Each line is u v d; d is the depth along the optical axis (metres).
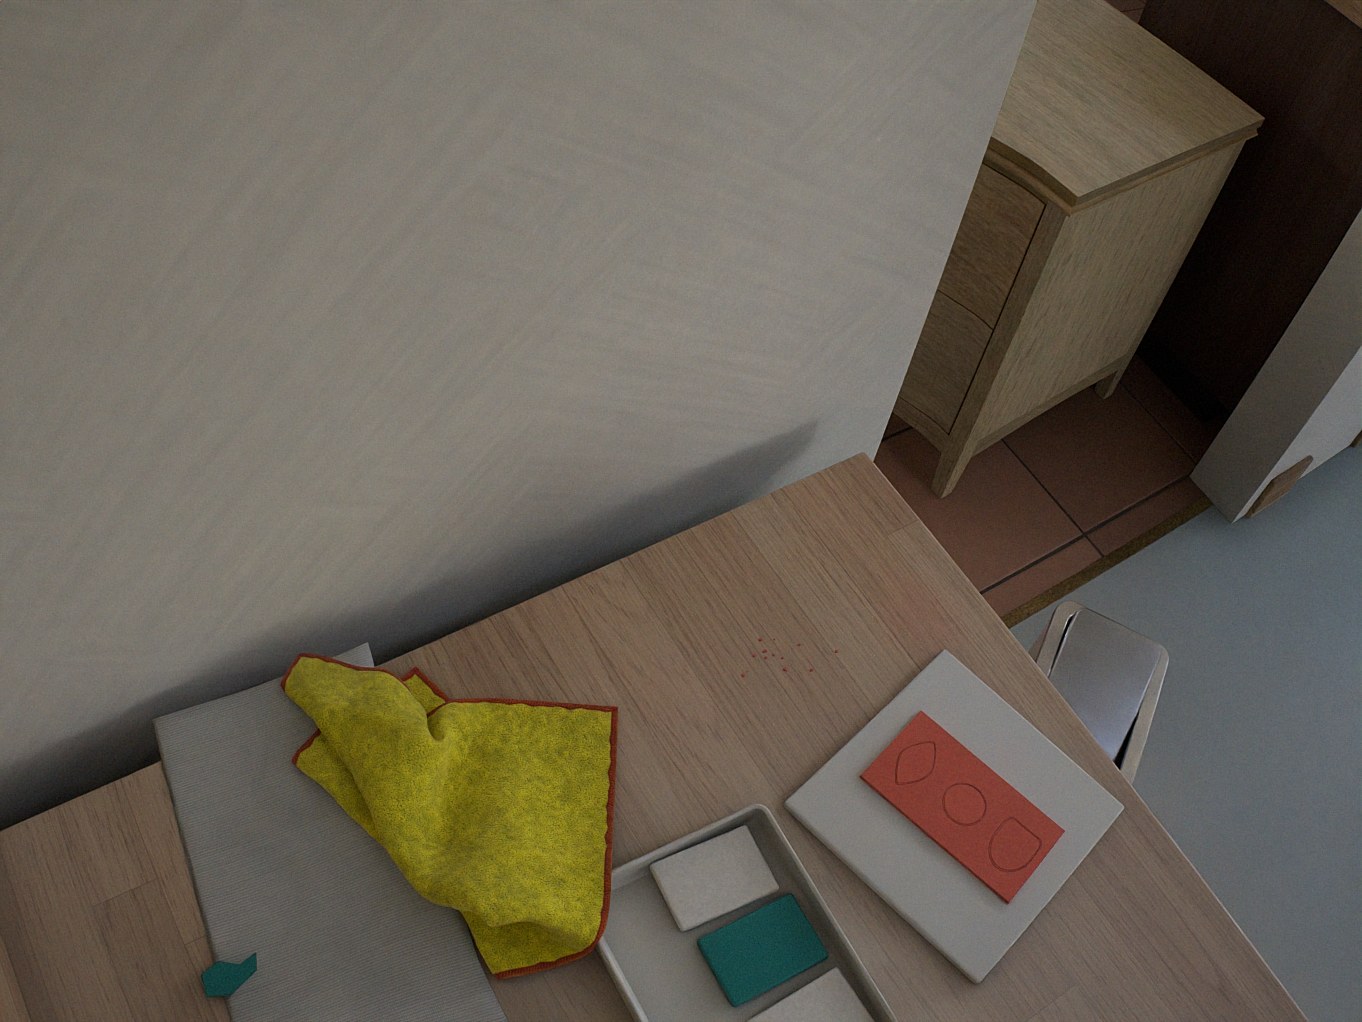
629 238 0.595
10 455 0.466
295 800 0.628
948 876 0.644
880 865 0.644
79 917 0.570
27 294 0.414
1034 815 0.669
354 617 0.716
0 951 0.536
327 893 0.600
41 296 0.419
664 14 0.492
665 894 0.618
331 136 0.447
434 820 0.624
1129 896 0.654
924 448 2.042
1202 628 1.886
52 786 0.662
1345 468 2.160
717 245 0.638
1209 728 1.772
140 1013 0.546
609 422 0.711
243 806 0.621
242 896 0.591
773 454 0.856
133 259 0.434
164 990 0.555
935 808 0.665
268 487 0.583
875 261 0.736
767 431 0.826
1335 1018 1.494
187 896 0.588
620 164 0.551
